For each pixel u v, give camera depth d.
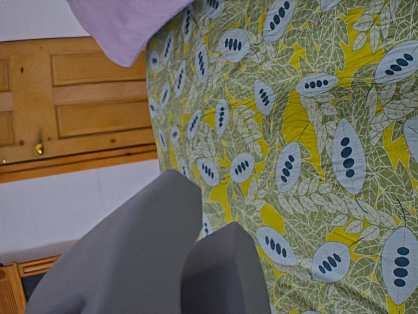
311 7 0.405
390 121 0.339
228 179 0.613
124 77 2.105
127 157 2.044
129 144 2.079
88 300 0.094
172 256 0.116
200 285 0.151
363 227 0.381
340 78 0.397
